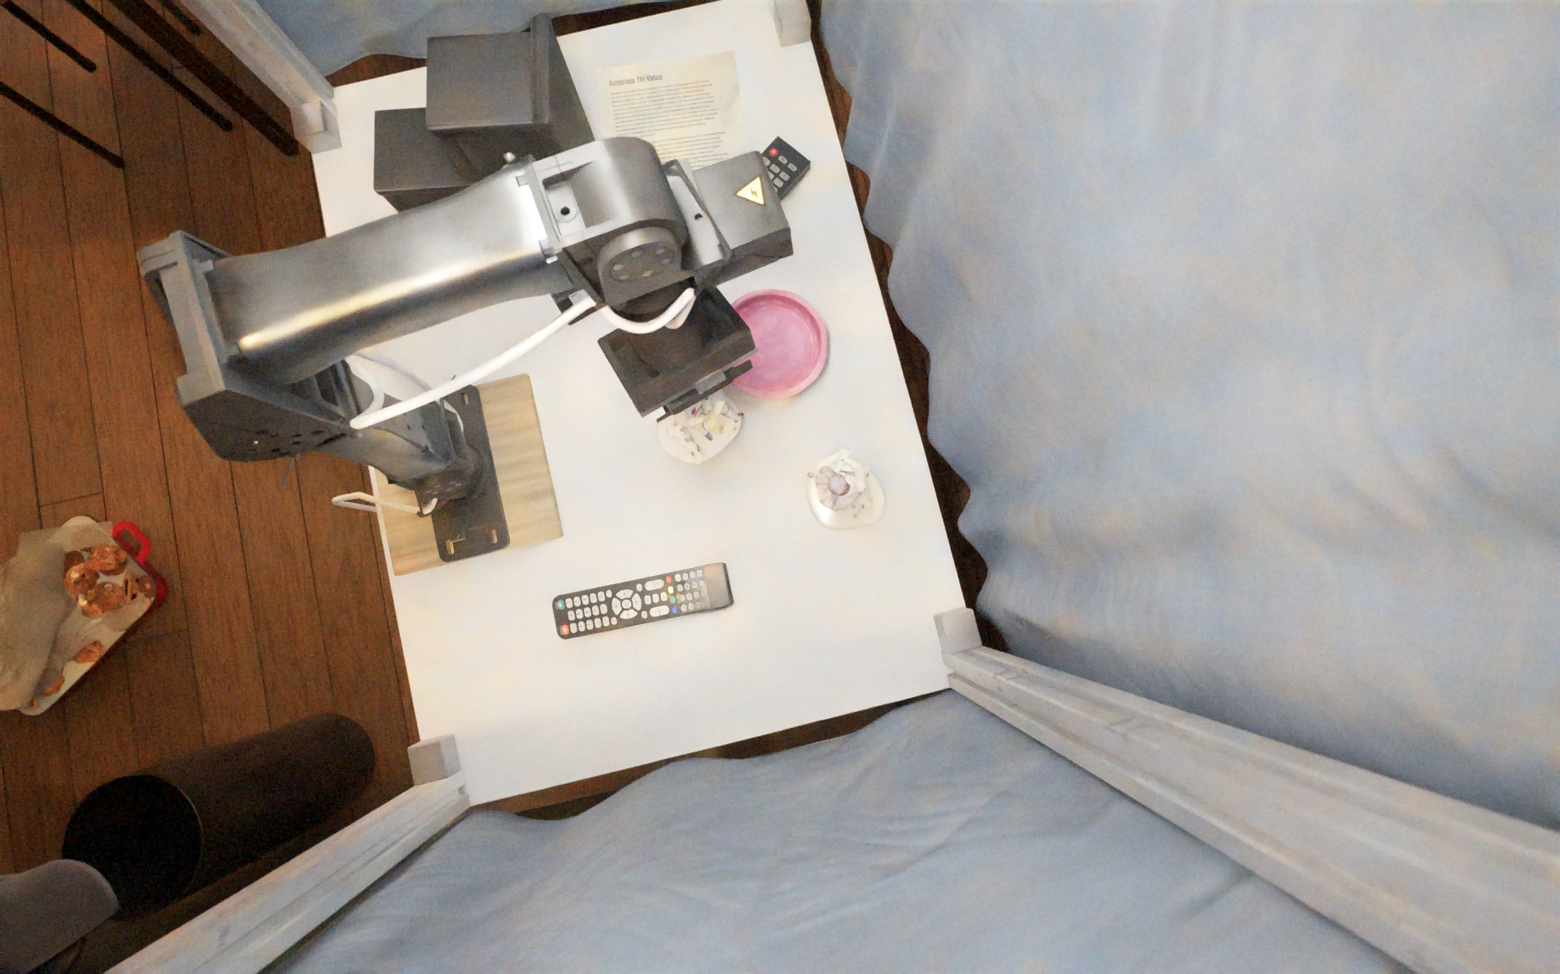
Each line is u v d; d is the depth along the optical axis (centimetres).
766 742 144.4
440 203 39.6
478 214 39.3
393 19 84.0
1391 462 25.9
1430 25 21.6
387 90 90.1
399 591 83.5
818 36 154.1
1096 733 43.9
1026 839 42.7
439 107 67.2
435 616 83.3
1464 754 26.2
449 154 71.7
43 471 160.2
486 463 82.2
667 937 40.4
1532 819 24.6
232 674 155.6
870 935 37.7
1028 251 52.1
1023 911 36.0
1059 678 56.1
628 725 82.1
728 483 85.0
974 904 38.5
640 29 91.0
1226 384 36.0
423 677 82.5
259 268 38.5
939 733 68.1
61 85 169.9
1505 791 25.2
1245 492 34.1
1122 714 45.7
